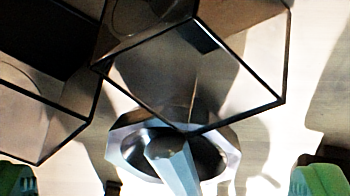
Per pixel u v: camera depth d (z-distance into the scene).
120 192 0.588
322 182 0.126
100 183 0.581
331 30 0.386
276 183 0.567
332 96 0.445
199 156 0.476
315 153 0.516
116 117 0.483
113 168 0.555
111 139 0.435
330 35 0.390
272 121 0.477
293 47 0.401
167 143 0.436
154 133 0.455
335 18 0.377
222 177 0.477
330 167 0.133
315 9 0.371
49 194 0.606
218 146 0.449
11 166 0.120
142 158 0.471
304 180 0.128
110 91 0.453
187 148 0.447
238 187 0.577
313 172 0.130
